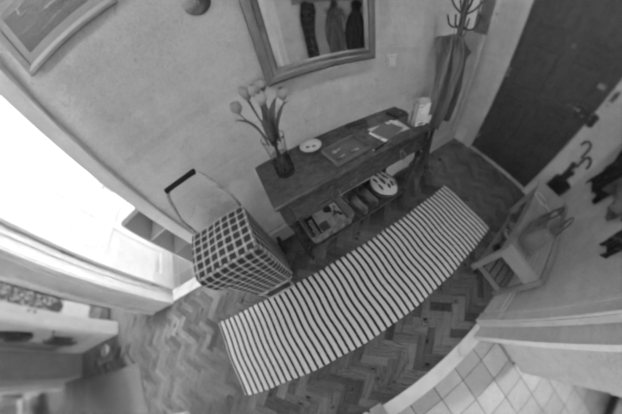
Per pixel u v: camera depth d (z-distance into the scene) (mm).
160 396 773
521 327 464
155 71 327
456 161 1607
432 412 576
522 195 1195
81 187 695
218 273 649
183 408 734
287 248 1421
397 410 644
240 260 667
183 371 921
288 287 1220
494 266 969
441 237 1207
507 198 1229
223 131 622
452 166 1578
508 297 702
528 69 635
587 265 266
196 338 1085
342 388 799
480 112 1320
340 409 718
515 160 1188
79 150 287
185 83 412
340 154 746
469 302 902
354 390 779
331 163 729
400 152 817
